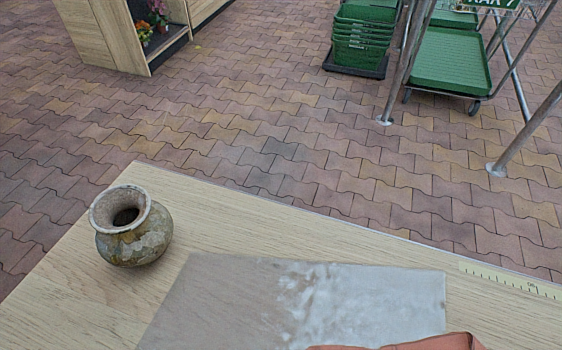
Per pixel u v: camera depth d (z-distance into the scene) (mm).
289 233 483
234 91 2335
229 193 538
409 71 1971
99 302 415
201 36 2977
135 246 395
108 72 2545
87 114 2165
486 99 1968
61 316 404
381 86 2356
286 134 1995
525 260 1393
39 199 1662
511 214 1560
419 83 2036
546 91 2284
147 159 1857
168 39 2631
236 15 3310
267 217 504
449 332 385
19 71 2574
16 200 1660
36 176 1775
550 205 1594
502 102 2199
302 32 3009
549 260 1392
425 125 2039
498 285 424
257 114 2141
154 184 554
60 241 479
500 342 377
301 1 3560
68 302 416
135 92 2342
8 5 3590
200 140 1966
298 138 1968
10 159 1871
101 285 431
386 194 1656
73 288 429
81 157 1876
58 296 421
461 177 1730
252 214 508
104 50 2449
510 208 1585
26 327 395
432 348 370
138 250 395
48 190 1704
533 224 1519
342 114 2129
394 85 1858
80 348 378
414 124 2047
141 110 2188
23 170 1808
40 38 2991
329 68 2458
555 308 403
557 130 1989
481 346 354
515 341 377
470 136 1960
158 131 2031
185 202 526
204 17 3024
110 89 2374
